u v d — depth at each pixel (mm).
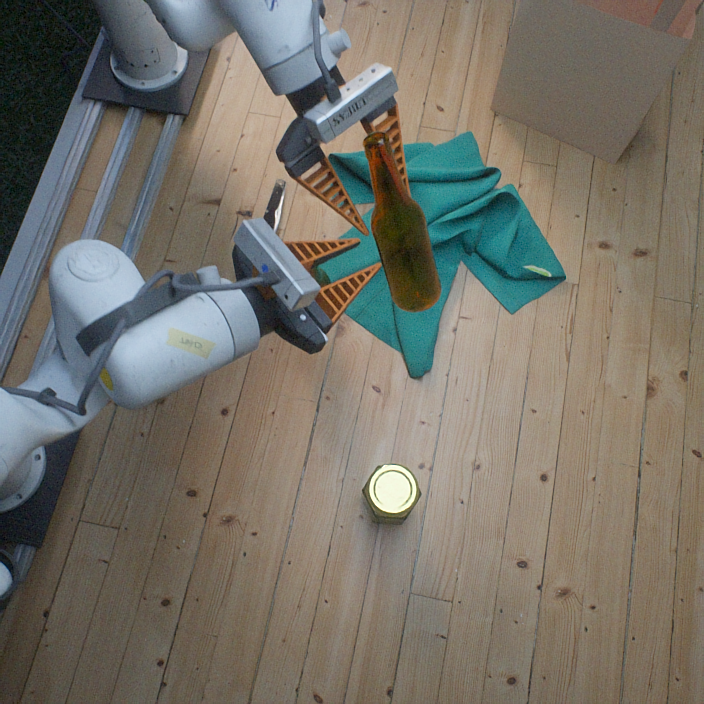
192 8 699
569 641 949
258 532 994
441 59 1252
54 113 2194
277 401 1054
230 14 668
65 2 2335
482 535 992
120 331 591
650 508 1004
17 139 2167
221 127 1207
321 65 641
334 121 665
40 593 969
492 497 1009
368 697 927
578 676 935
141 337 603
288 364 1072
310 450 1031
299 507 1005
